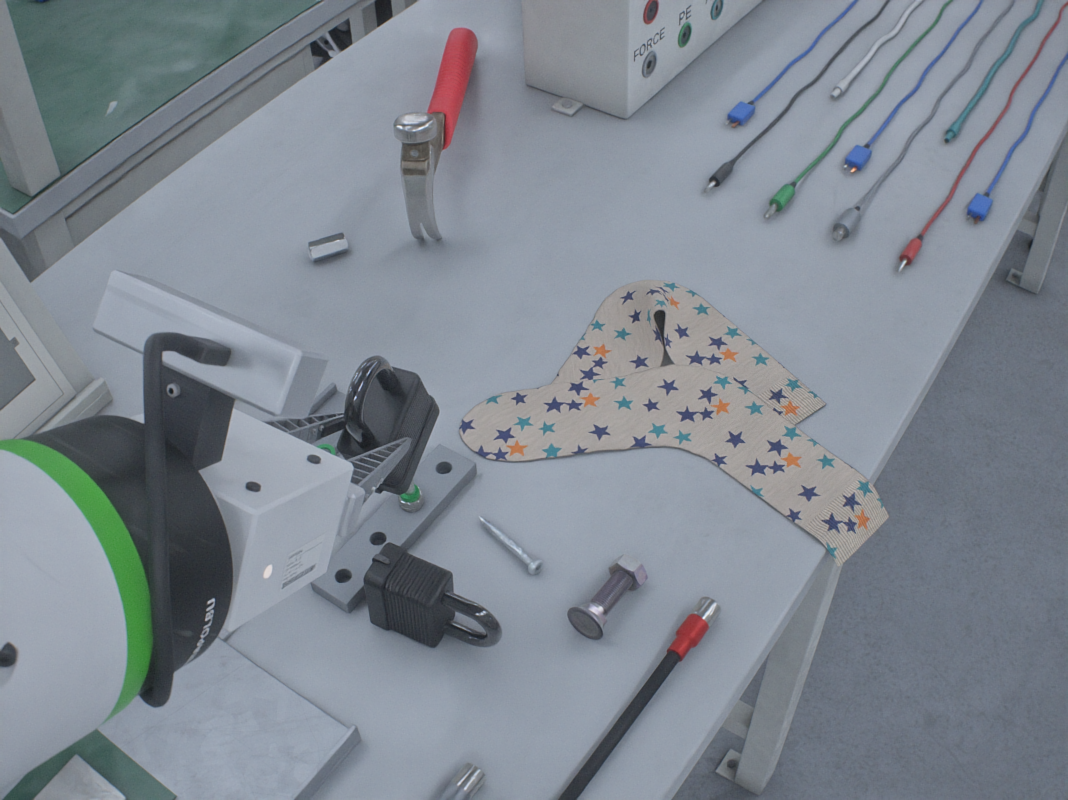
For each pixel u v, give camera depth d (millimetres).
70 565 331
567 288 949
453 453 823
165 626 356
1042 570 1686
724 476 817
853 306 927
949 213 1004
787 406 855
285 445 492
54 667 317
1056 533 1730
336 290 957
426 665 726
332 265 978
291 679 721
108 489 365
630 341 904
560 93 1129
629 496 809
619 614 746
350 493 508
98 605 337
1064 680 1558
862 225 994
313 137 1105
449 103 1032
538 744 688
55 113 1170
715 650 726
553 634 738
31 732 311
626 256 973
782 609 744
